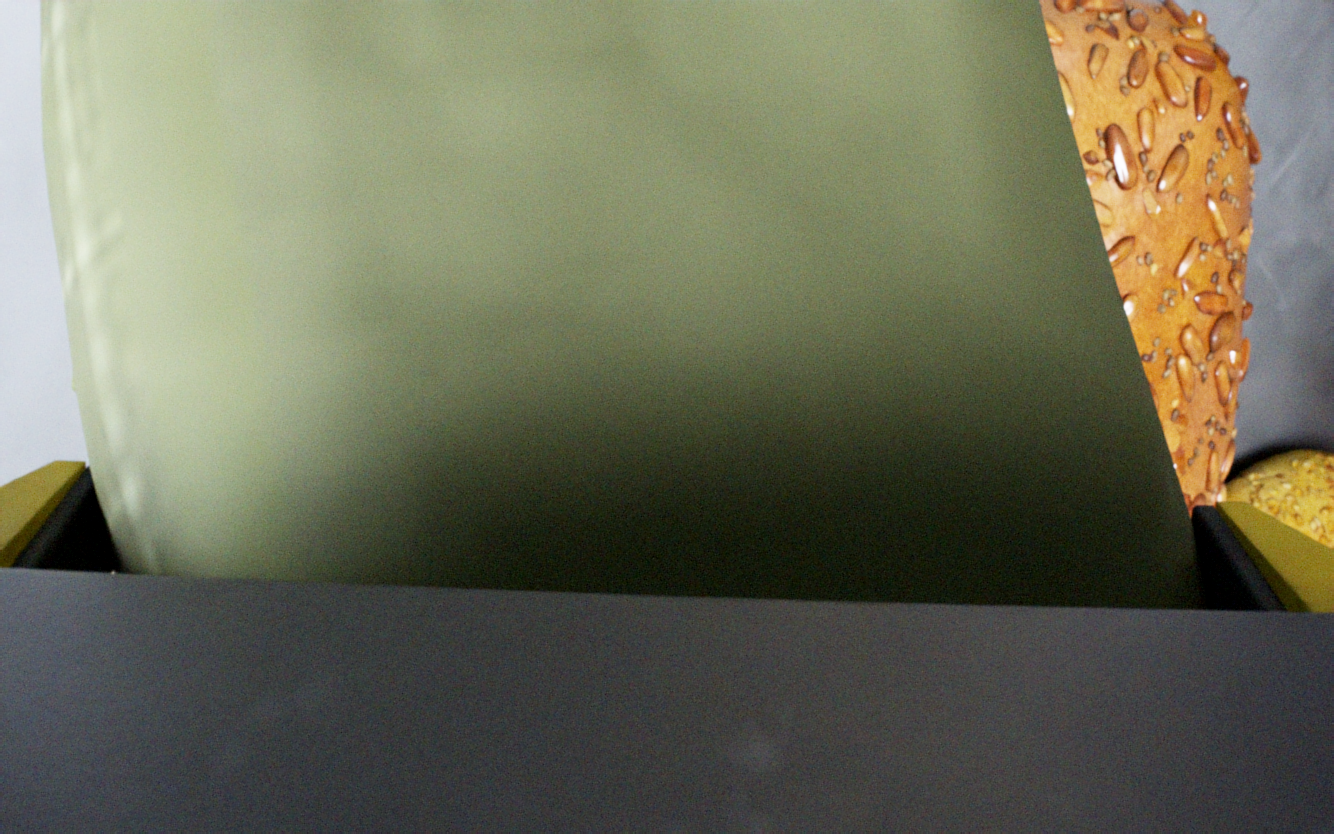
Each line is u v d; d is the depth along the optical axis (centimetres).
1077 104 29.7
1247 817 5.6
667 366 11.3
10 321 30.0
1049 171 12.7
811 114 12.0
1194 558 12.7
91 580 6.8
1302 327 36.9
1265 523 12.9
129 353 10.9
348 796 5.5
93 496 12.8
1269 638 6.7
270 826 5.3
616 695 6.2
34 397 30.4
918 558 11.6
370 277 10.9
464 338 11.0
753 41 12.0
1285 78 35.2
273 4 11.1
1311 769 5.8
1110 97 29.8
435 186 11.1
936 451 11.8
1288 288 36.5
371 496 10.6
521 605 6.8
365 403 10.7
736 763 5.8
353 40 11.2
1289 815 5.6
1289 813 5.6
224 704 6.0
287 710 6.0
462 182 11.2
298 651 6.4
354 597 6.8
